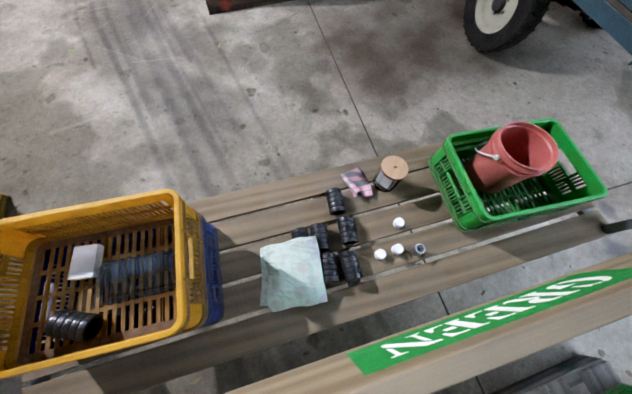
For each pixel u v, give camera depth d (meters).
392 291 0.783
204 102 1.697
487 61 1.949
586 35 2.114
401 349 0.226
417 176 0.944
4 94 1.664
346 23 2.064
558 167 0.890
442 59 1.940
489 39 1.838
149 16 2.012
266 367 1.130
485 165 0.825
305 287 0.723
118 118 1.622
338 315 0.752
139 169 1.487
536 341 0.188
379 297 0.775
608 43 2.084
